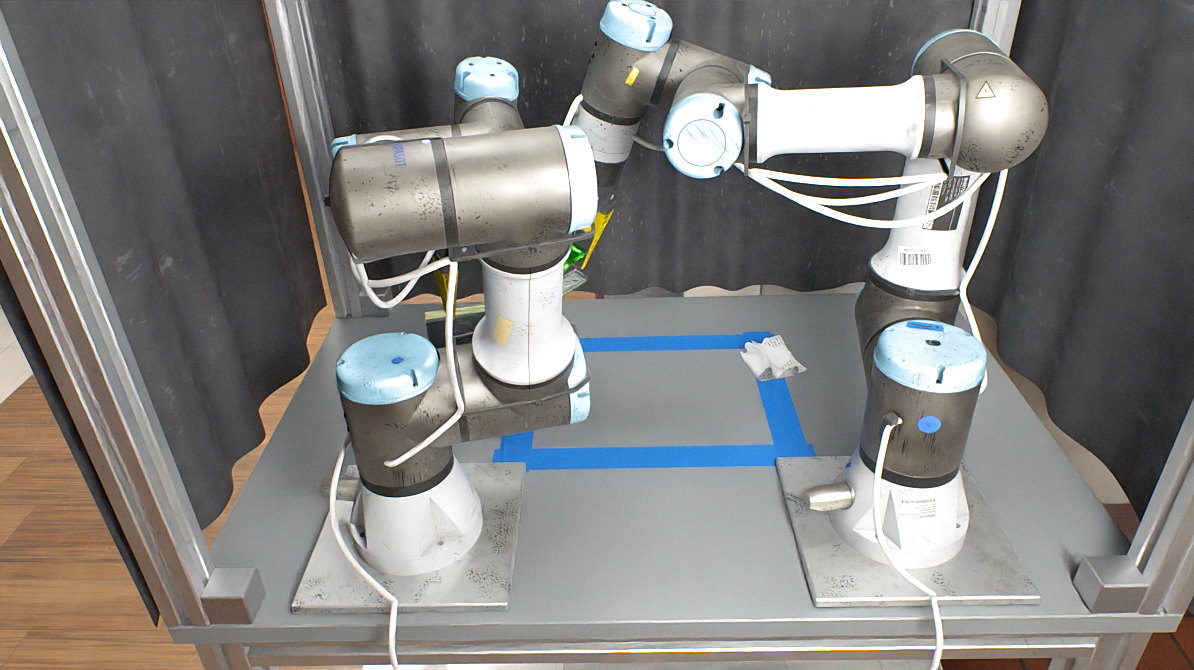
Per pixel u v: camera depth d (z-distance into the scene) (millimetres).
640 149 1152
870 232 1221
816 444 941
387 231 543
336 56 1094
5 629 1671
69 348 606
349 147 565
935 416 699
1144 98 784
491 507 856
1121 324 846
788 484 869
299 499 893
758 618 738
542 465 927
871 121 630
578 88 1111
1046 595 749
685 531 833
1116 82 842
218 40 896
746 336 1144
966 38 693
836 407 999
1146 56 787
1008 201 1096
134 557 732
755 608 748
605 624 742
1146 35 792
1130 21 816
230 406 926
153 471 668
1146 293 812
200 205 899
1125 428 857
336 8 1058
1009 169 1083
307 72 1042
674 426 979
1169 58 748
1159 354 800
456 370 729
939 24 1056
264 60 1056
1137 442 835
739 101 643
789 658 779
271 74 1072
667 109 763
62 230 574
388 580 777
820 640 779
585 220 580
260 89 1048
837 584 753
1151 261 801
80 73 673
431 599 755
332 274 1192
